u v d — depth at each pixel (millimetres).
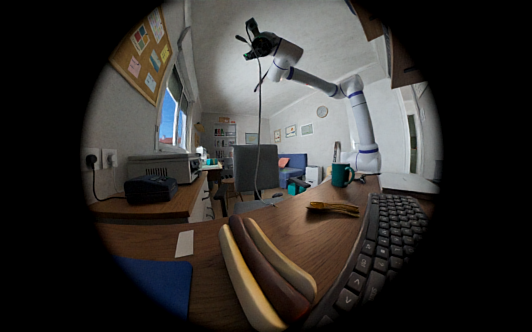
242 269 57
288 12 436
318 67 1237
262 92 2190
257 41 206
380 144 897
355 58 796
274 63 377
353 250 66
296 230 145
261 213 211
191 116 1629
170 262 59
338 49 767
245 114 3542
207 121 2925
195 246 102
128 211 114
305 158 2378
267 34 205
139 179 176
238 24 582
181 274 51
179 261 66
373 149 430
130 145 275
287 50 283
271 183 859
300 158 2467
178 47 493
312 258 84
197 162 562
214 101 2384
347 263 54
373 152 433
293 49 278
